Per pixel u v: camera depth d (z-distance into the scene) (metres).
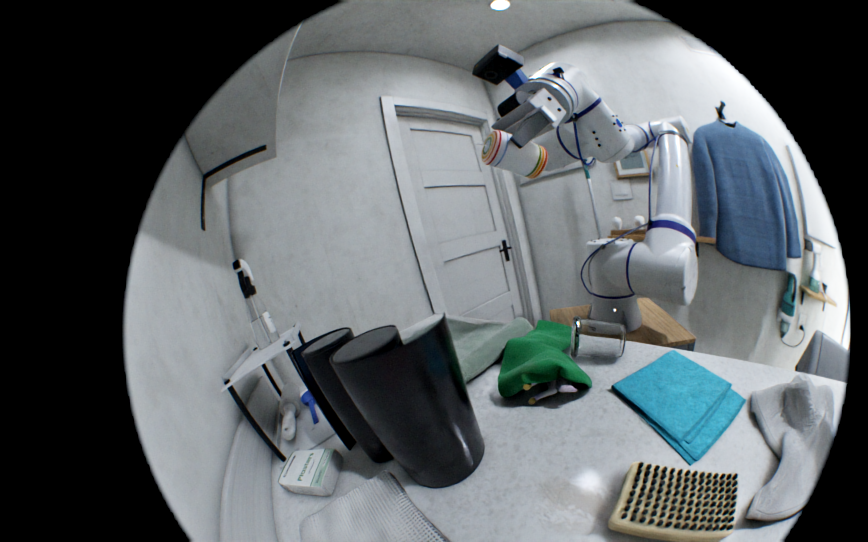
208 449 0.087
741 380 0.171
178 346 0.085
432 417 0.163
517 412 0.282
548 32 0.387
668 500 0.098
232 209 0.340
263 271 0.513
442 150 1.007
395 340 0.160
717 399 0.168
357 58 0.360
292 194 0.519
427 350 0.151
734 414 0.138
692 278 0.399
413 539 0.136
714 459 0.117
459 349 0.458
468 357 0.369
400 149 0.768
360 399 0.146
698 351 0.962
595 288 0.653
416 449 0.167
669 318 0.620
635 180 0.841
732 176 0.371
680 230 0.380
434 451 0.173
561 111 0.189
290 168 0.470
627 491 0.126
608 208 1.038
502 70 0.160
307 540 0.111
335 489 0.195
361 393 0.142
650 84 0.391
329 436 0.289
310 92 0.336
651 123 0.397
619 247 0.536
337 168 0.615
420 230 0.944
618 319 0.620
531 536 0.132
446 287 1.188
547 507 0.155
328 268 0.703
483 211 1.301
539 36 0.445
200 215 0.139
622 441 0.194
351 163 0.649
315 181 0.569
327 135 0.521
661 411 0.197
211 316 0.213
